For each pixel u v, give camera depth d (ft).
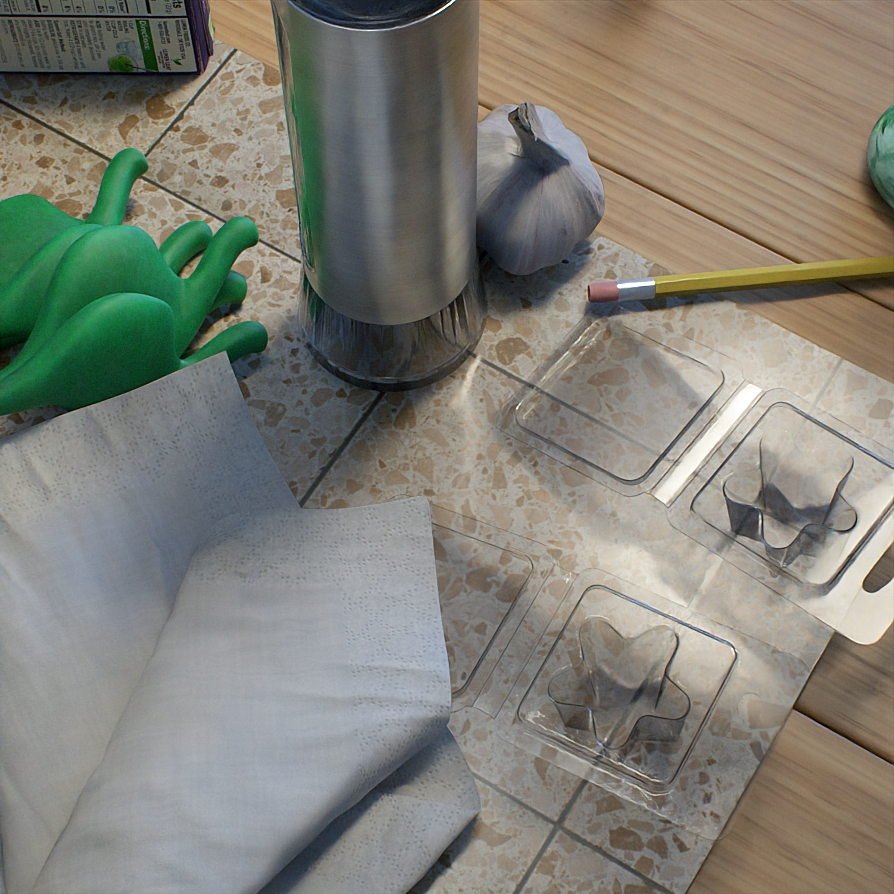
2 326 2.160
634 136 2.416
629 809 2.008
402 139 1.835
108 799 1.893
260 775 1.921
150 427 2.158
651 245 2.341
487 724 2.050
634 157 2.402
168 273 2.204
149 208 2.355
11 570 2.062
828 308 2.300
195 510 2.158
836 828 2.008
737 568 2.134
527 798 2.013
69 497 2.117
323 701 1.984
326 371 2.249
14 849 1.942
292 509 2.142
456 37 1.756
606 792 2.016
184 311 2.210
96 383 2.116
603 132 2.419
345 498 2.173
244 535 2.111
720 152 2.405
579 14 2.506
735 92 2.448
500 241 2.223
